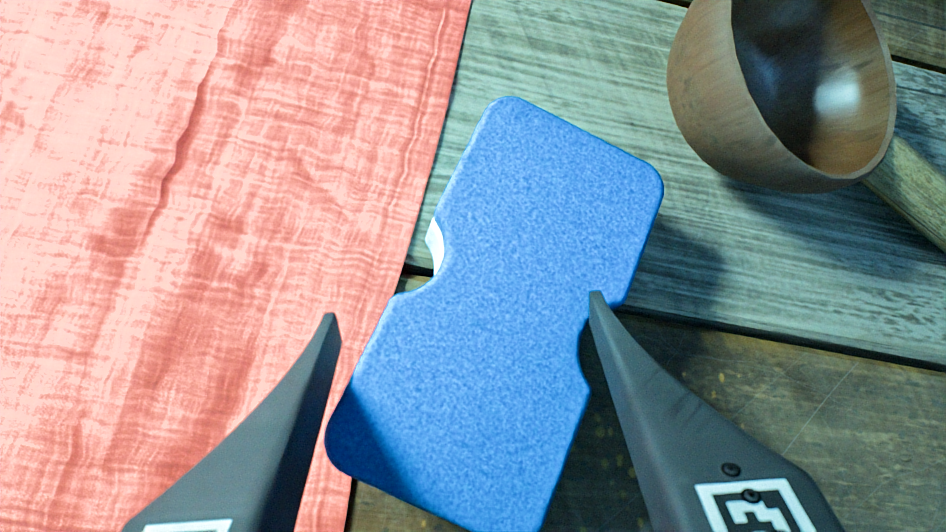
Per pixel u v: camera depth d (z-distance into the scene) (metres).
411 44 0.254
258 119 0.233
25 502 0.188
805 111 0.262
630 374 0.154
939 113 0.295
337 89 0.243
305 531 0.200
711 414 0.139
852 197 0.274
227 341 0.211
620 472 0.224
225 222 0.221
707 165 0.265
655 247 0.250
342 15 0.252
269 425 0.148
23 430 0.193
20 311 0.202
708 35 0.203
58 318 0.203
